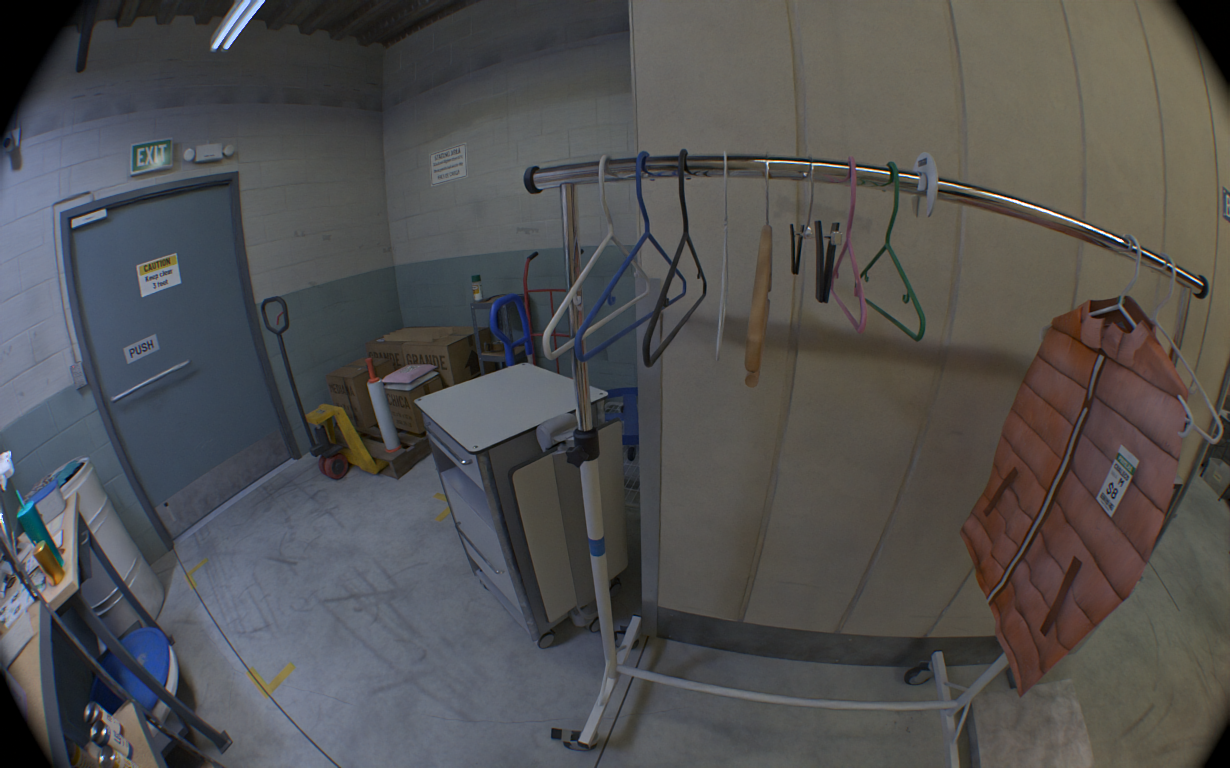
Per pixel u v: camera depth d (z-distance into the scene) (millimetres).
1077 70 255
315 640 1134
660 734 953
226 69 1089
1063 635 294
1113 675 532
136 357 1151
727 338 795
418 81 2306
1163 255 198
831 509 873
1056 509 406
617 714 1023
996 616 500
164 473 1371
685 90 608
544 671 1169
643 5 541
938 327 632
